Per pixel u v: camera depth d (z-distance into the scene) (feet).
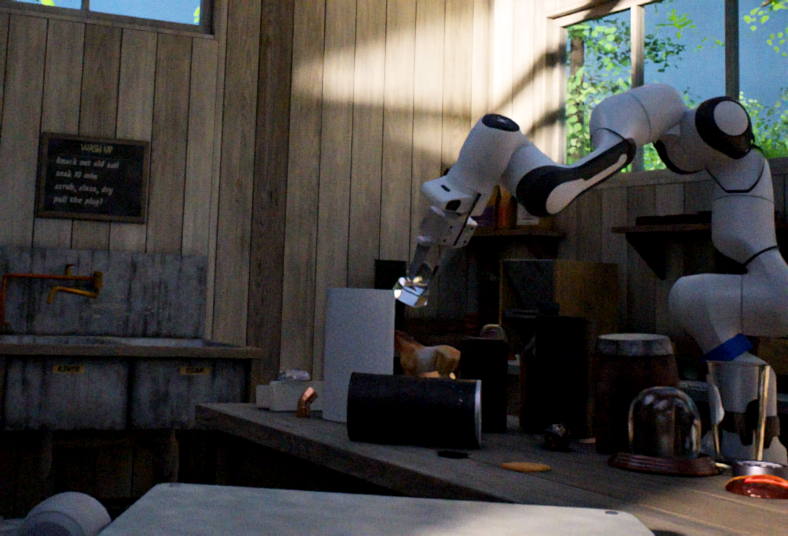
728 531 4.147
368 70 16.172
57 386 12.184
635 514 4.394
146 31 14.956
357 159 15.958
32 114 14.262
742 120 7.383
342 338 7.028
